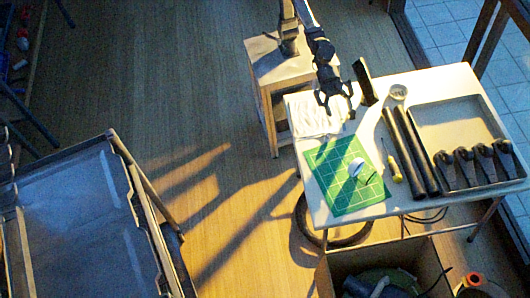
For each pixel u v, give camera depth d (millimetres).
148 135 2540
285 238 2123
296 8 1538
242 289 2006
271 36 2022
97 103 2710
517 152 1570
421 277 1785
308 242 2102
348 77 2654
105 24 3120
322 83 1490
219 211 2233
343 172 1582
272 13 3034
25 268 925
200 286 2029
